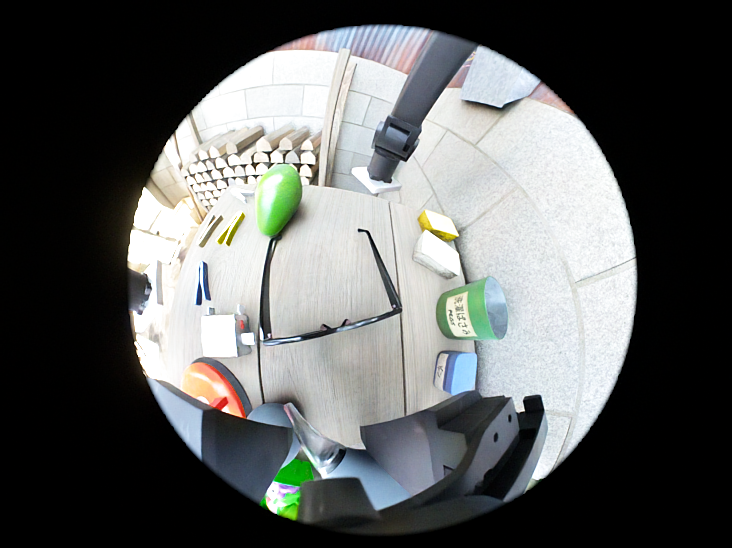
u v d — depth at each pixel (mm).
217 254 98
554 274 95
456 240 294
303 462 54
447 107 217
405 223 246
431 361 172
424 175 412
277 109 238
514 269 161
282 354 108
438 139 308
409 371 155
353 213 205
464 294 159
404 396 143
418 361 164
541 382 79
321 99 275
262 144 272
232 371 72
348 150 636
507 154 126
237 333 78
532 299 128
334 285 157
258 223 111
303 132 384
